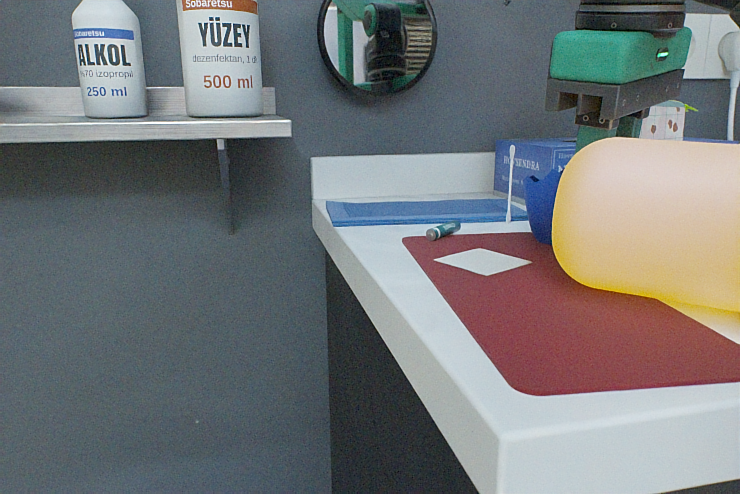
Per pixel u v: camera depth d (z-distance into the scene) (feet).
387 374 1.363
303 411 2.492
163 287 2.217
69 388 2.228
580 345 0.883
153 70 2.022
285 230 2.275
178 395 2.340
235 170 2.173
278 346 2.390
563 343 0.891
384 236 1.627
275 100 2.144
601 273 1.027
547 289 1.142
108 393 2.269
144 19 1.977
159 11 1.981
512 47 2.310
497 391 0.763
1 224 2.030
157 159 2.098
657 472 0.733
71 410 2.252
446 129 2.329
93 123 1.458
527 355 0.850
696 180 0.933
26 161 1.999
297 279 2.337
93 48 1.640
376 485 1.574
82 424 2.276
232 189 2.187
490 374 0.810
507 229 1.704
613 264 1.001
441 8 2.205
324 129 2.213
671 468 0.737
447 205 2.010
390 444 1.380
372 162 2.237
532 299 1.086
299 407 2.483
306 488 2.591
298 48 2.118
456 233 1.657
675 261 0.949
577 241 1.016
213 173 2.156
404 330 1.044
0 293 2.085
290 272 2.323
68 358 2.199
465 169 2.336
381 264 1.351
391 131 2.277
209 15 1.634
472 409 0.746
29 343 2.152
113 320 2.204
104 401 2.274
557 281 1.192
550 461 0.688
